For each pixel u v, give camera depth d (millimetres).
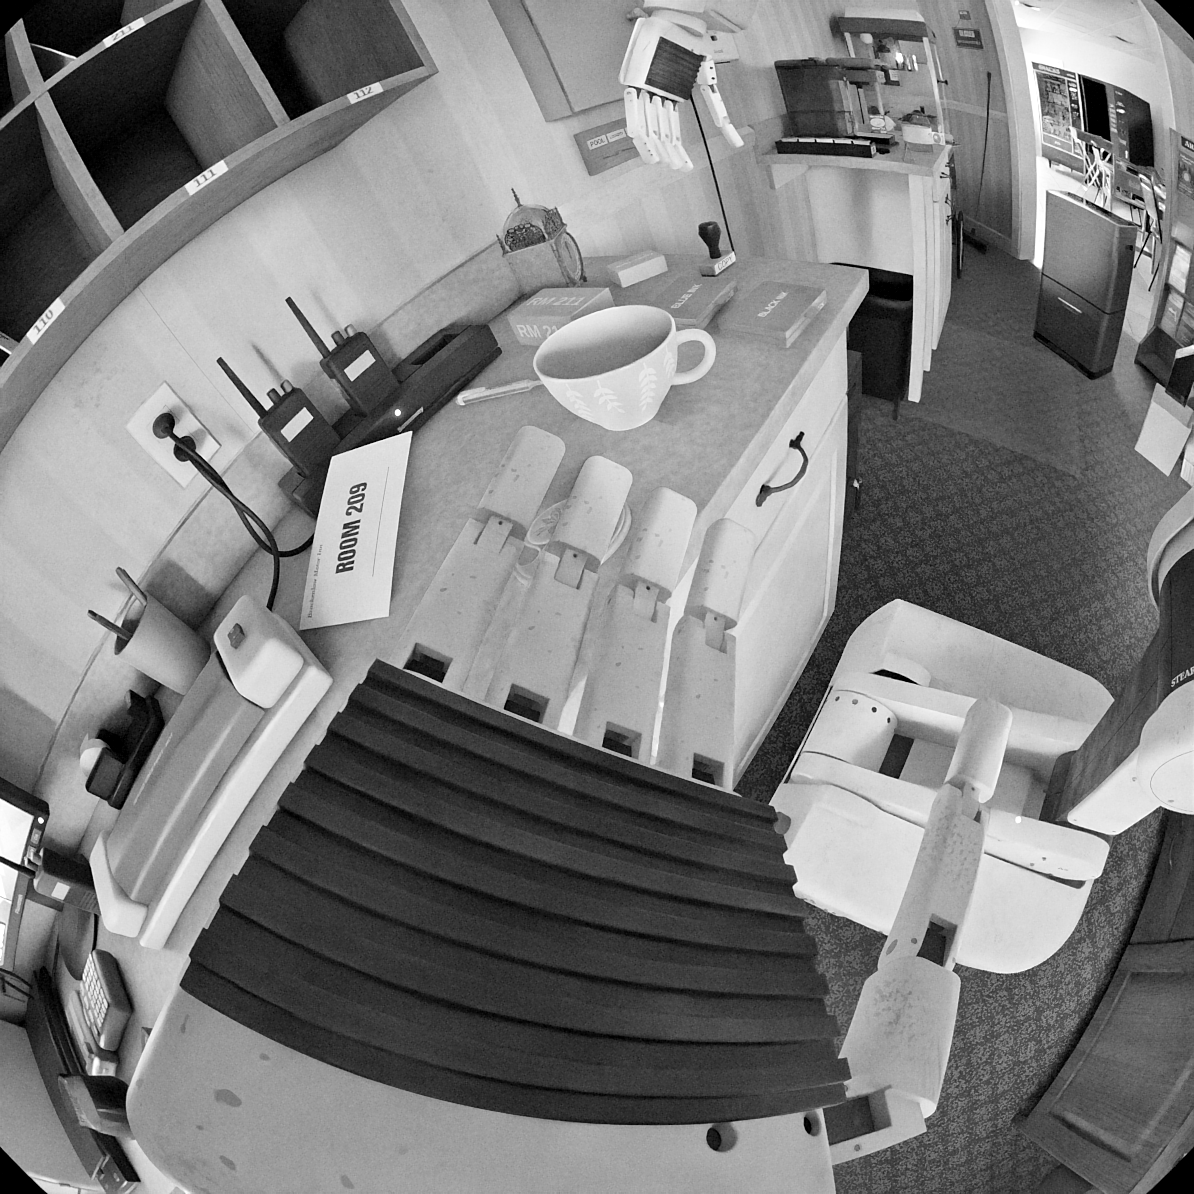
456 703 73
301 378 523
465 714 73
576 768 75
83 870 274
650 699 107
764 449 391
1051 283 1221
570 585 123
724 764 104
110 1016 196
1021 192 1509
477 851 54
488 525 123
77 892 253
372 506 437
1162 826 553
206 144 247
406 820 53
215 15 93
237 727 313
